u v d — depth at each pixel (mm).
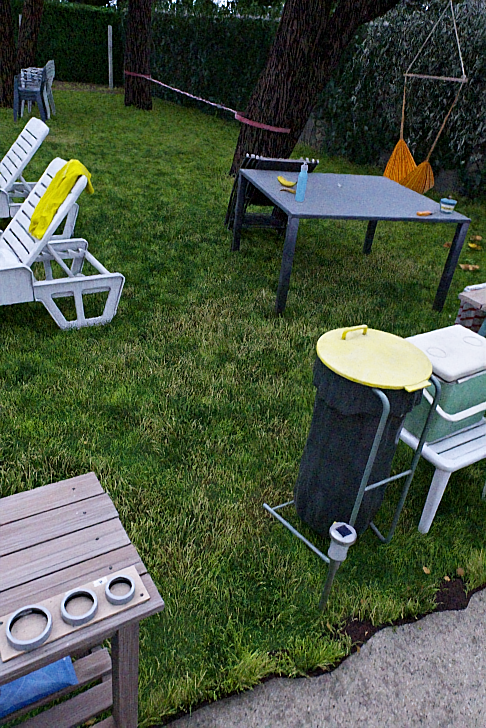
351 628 1865
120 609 1036
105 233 5097
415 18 8052
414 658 1798
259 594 1898
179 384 2993
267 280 4475
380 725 1606
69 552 1142
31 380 2942
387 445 1917
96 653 1419
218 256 4828
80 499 1273
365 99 9384
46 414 2705
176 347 3317
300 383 3189
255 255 4958
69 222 4778
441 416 2084
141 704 1531
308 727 1581
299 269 4715
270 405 2952
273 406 2924
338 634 1841
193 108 13894
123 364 3181
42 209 3230
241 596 1936
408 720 1627
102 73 17654
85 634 993
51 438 2555
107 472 2400
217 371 3185
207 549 2098
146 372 3126
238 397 2939
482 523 2314
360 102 9437
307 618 1875
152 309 3781
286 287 3849
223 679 1674
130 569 1114
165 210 5861
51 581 1078
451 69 7408
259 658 1703
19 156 4592
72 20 16483
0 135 8448
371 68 8966
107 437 2591
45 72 9610
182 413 2832
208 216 5831
